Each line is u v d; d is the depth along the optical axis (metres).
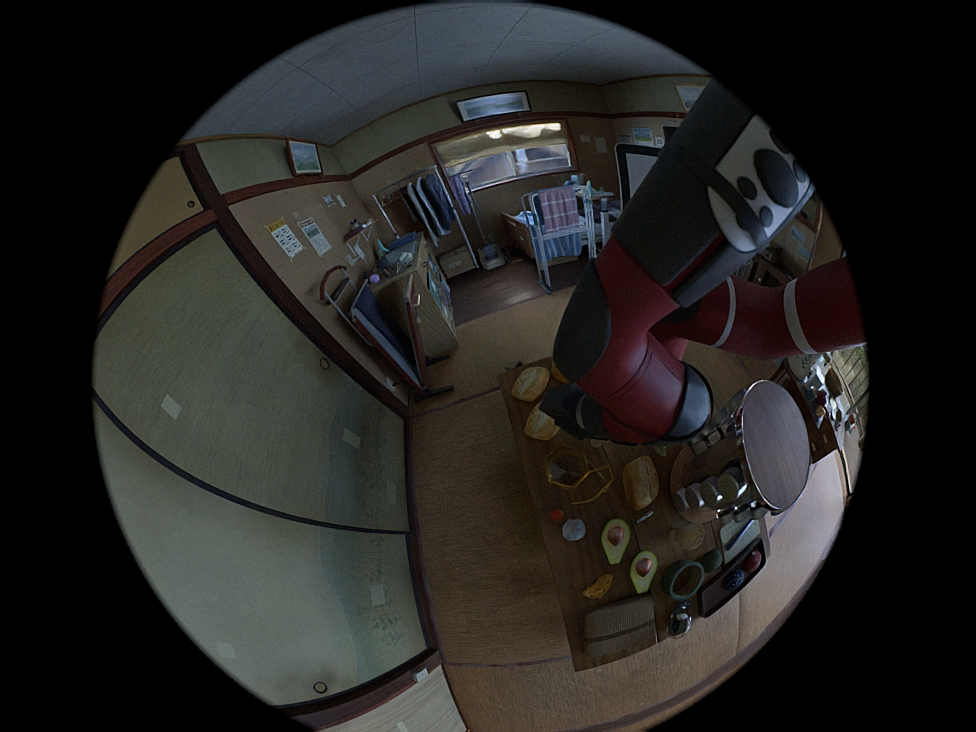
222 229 0.325
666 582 0.220
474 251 2.742
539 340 1.665
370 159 1.453
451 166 1.777
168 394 0.179
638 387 0.151
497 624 0.688
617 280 0.109
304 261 0.904
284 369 0.708
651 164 0.142
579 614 0.269
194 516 0.162
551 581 0.775
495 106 1.114
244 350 0.515
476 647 0.607
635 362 0.144
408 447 1.494
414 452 1.457
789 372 0.372
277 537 0.421
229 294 0.439
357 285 1.469
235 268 0.453
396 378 1.690
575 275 2.008
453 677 0.461
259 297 0.602
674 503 0.305
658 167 0.055
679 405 0.148
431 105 1.042
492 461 1.260
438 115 1.176
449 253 2.480
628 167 0.168
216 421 0.350
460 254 2.363
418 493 1.275
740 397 0.190
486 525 1.054
